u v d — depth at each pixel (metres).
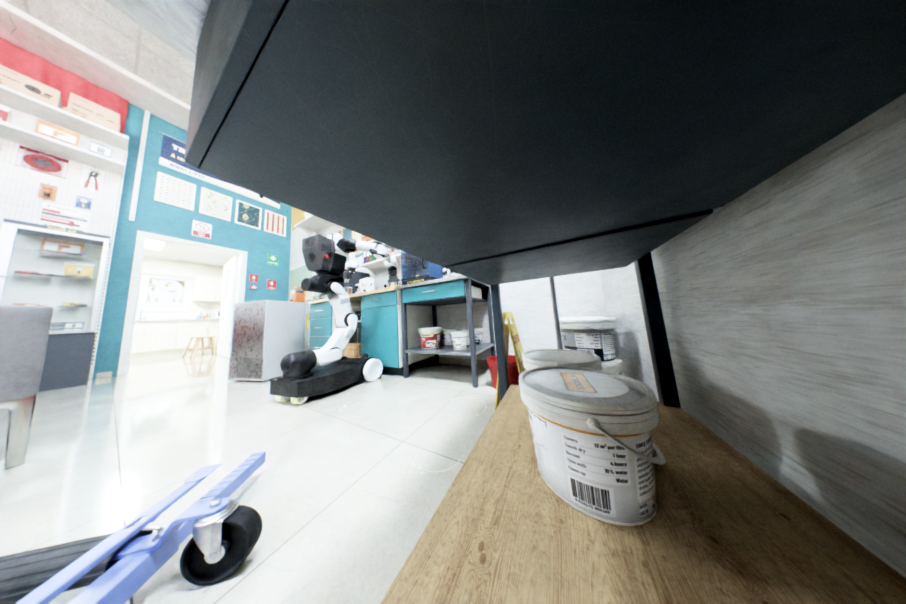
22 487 0.683
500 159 0.184
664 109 0.145
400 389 1.442
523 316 1.797
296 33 0.097
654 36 0.106
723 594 0.219
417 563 0.263
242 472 0.587
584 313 1.567
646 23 0.101
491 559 0.263
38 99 2.108
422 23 0.096
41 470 0.766
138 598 0.378
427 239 0.359
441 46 0.105
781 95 0.140
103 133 2.455
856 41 0.113
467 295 1.475
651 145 0.177
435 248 0.408
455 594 0.231
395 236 0.339
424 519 0.497
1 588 0.329
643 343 0.918
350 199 0.230
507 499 0.346
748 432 0.438
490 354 1.925
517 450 0.469
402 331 1.774
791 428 0.352
